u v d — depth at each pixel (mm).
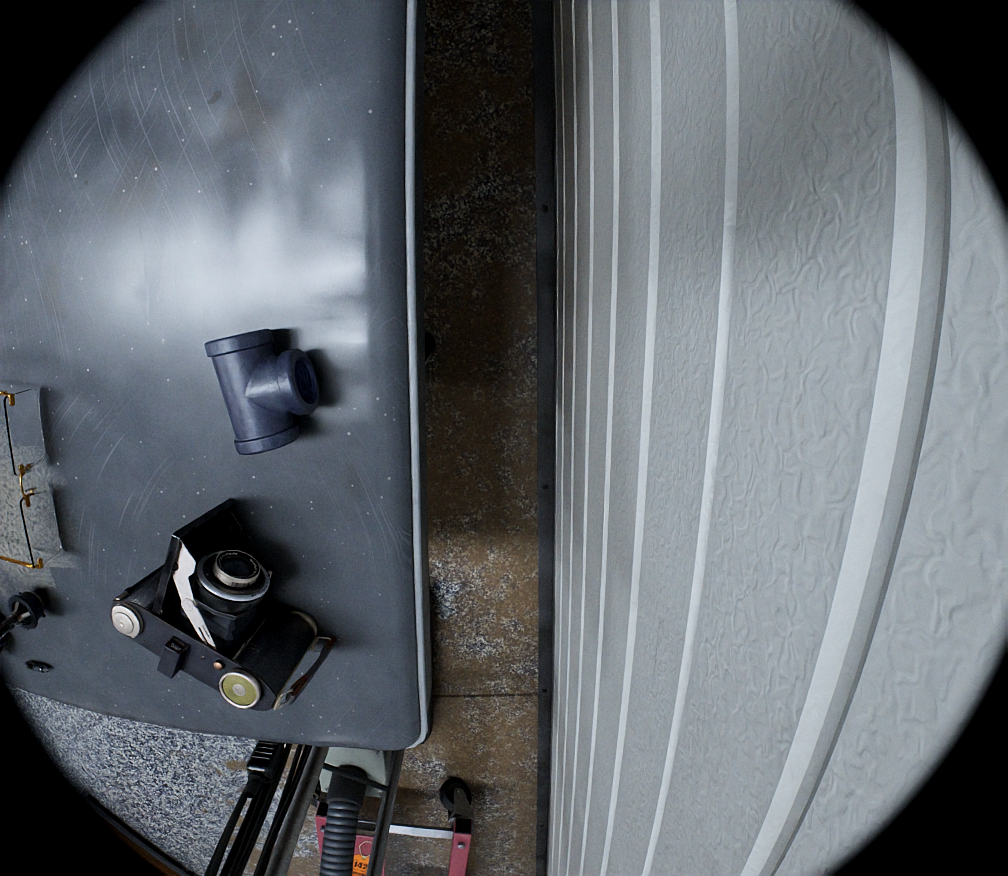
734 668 192
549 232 760
